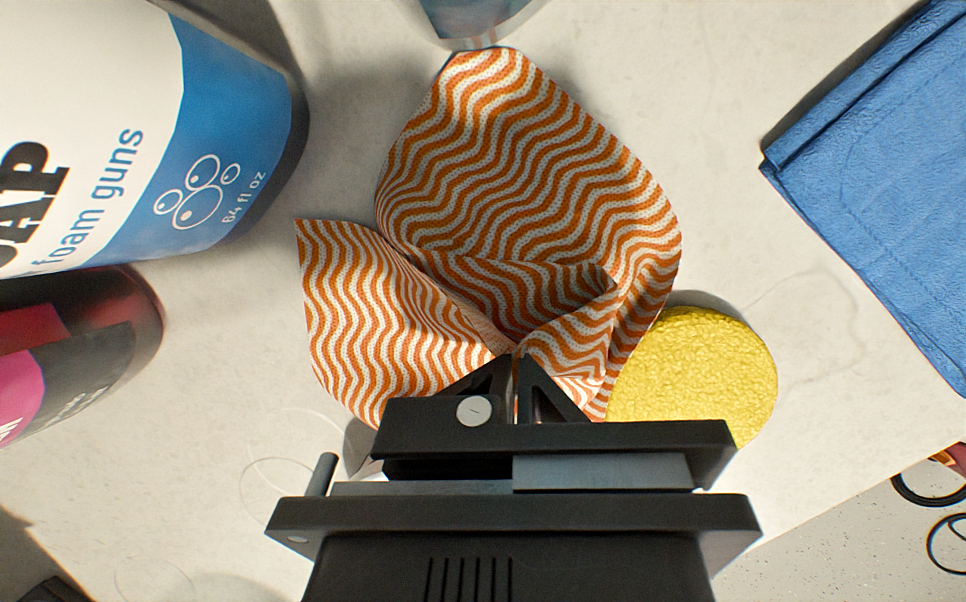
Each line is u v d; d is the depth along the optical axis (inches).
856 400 8.87
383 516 3.15
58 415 8.14
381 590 2.89
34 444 10.56
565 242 7.12
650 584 2.75
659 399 8.19
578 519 2.99
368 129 7.81
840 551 52.65
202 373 9.63
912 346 8.44
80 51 3.73
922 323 7.72
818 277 8.14
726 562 3.46
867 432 9.08
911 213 7.16
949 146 6.84
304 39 7.41
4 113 3.46
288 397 9.69
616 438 3.45
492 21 6.14
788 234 7.93
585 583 2.80
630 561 2.87
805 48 7.01
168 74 4.62
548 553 2.96
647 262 8.06
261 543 11.12
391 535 3.17
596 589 2.76
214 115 5.43
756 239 7.99
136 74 4.27
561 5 7.03
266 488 10.54
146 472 10.62
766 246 8.02
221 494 10.69
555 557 2.94
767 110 7.32
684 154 7.61
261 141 6.52
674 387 8.09
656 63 7.20
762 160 7.57
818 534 52.06
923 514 50.28
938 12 6.40
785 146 7.14
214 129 5.54
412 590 2.87
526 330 7.88
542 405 5.41
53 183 4.21
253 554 11.25
